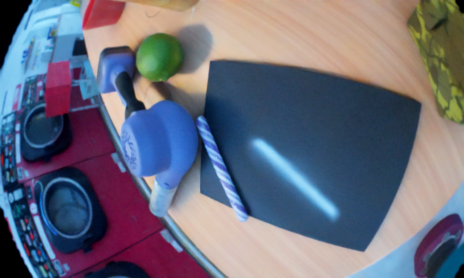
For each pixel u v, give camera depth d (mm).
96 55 423
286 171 203
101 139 1736
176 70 234
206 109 236
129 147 193
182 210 317
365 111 153
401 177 142
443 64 72
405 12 107
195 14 229
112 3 278
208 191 262
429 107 121
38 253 441
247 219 233
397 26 120
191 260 1489
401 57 128
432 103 118
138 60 211
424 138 130
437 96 105
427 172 130
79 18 1987
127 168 1764
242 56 211
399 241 152
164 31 263
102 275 826
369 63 148
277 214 217
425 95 121
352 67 158
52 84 1043
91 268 835
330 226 188
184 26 242
